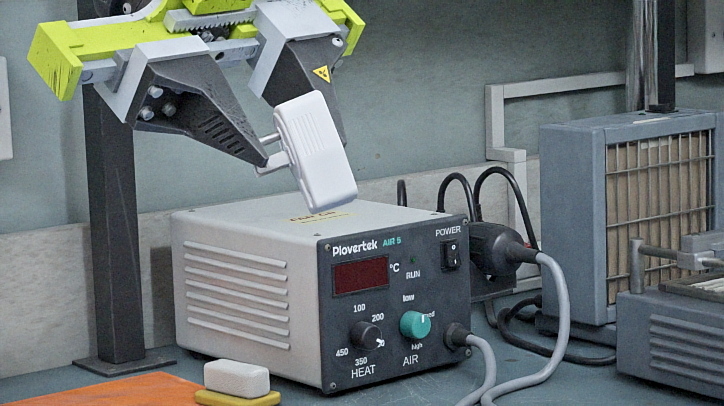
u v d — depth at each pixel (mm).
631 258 1384
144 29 877
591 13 1894
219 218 1473
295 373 1403
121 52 853
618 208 1500
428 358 1436
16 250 1481
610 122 1517
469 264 1455
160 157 1593
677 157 1546
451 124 1793
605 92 1919
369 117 1730
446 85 1784
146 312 1564
